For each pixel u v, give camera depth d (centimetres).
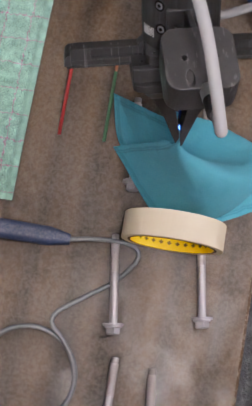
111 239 71.5
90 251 73.0
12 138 74.6
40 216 73.6
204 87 45.7
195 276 72.6
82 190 74.1
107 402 69.5
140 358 71.3
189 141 73.5
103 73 76.1
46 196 74.0
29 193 74.0
